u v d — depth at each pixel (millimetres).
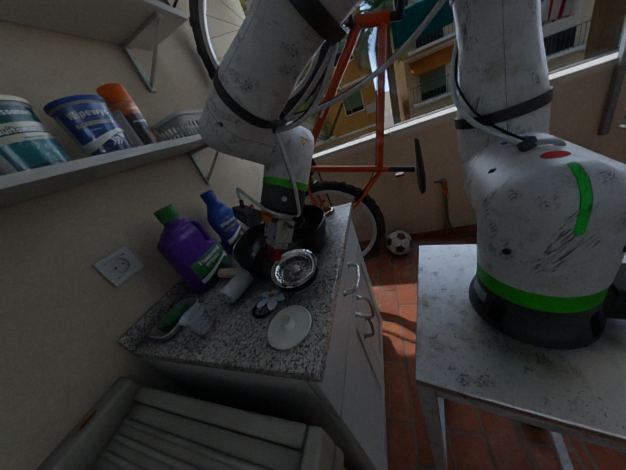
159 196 678
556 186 195
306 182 443
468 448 751
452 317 353
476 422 799
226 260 734
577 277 220
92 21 522
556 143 237
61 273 451
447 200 1552
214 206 760
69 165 348
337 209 853
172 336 516
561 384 241
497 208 244
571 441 683
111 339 507
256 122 305
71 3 456
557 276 228
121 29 585
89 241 503
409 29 1064
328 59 269
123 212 578
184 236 601
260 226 796
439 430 366
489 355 290
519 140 258
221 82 274
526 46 270
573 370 248
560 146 234
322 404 402
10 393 366
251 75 256
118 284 532
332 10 210
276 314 465
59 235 458
